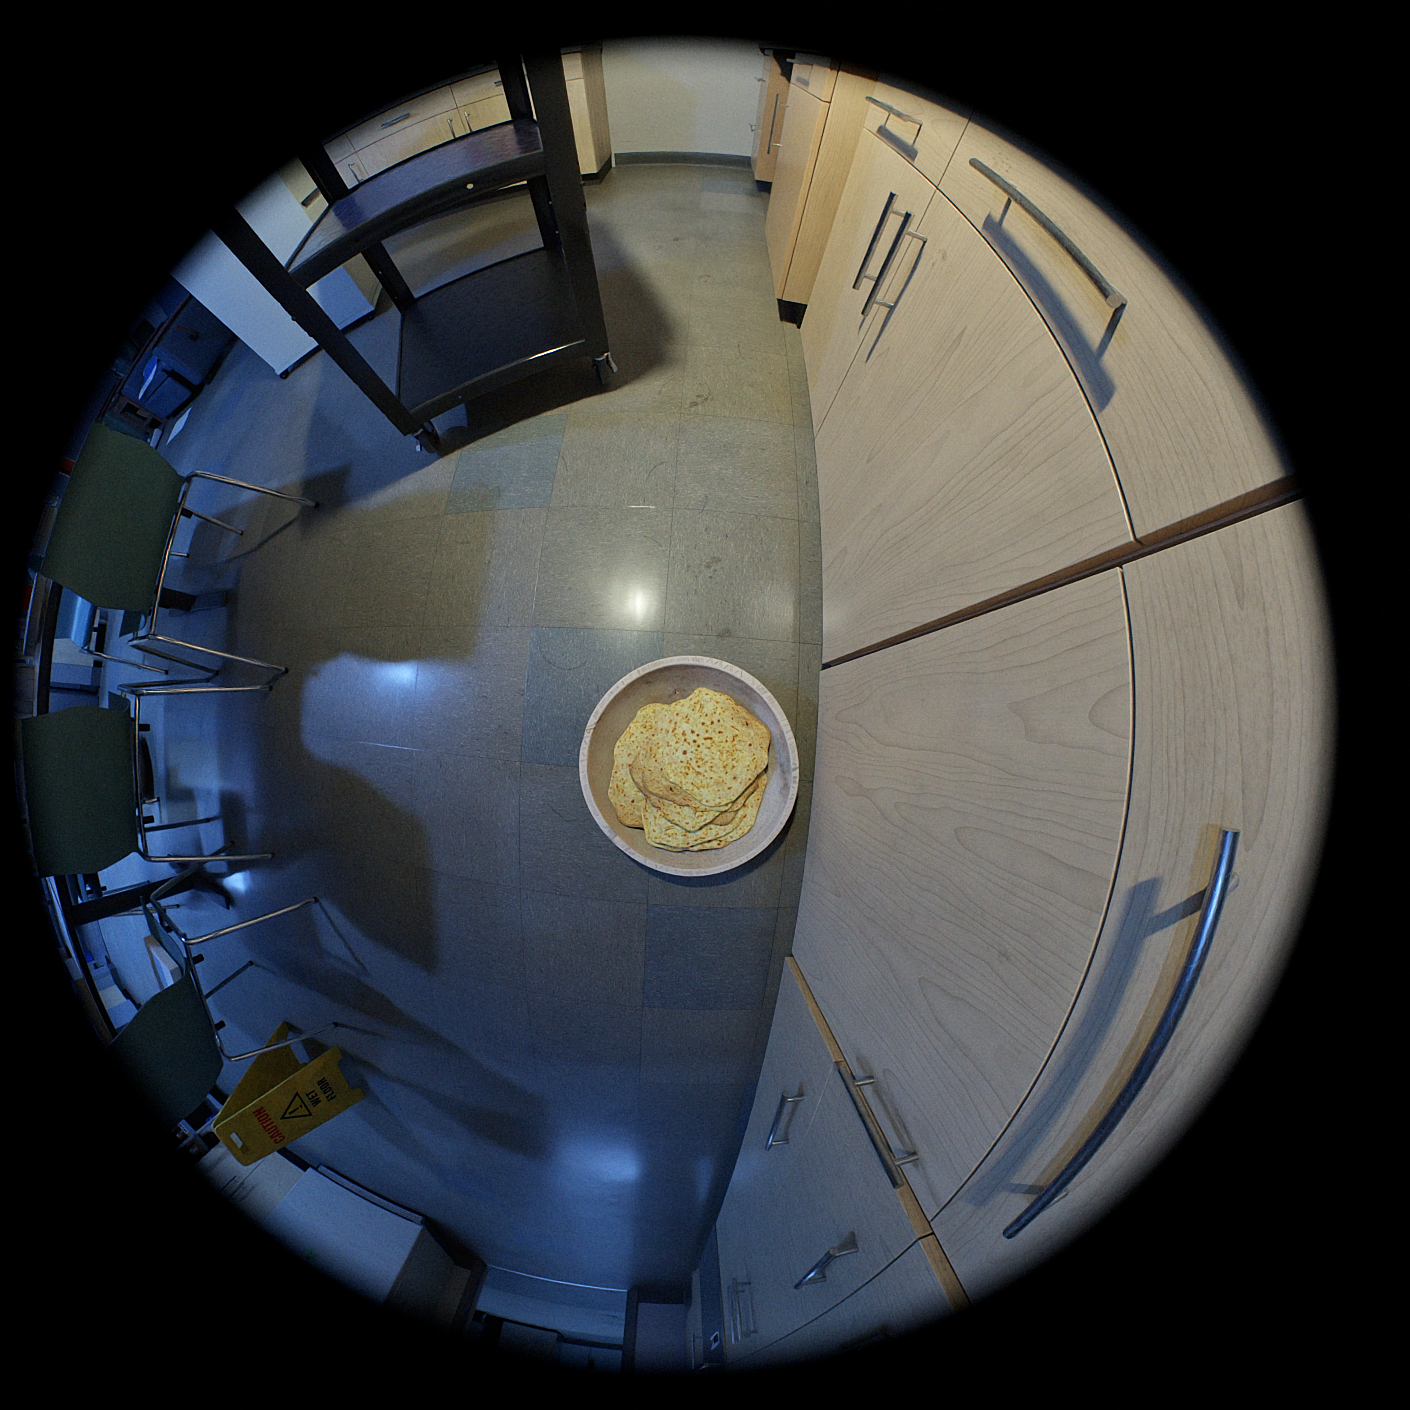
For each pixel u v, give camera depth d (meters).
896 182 0.200
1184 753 0.101
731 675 0.741
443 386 0.683
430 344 0.690
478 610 0.858
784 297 0.779
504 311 0.693
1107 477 0.139
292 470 0.878
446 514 0.868
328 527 0.868
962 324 0.233
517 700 0.851
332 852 0.835
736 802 0.749
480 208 0.947
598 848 0.840
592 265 0.481
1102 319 0.086
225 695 0.849
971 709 0.312
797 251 0.607
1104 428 0.128
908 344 0.341
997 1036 0.187
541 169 0.242
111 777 0.303
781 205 0.569
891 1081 0.294
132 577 0.315
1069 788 0.189
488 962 0.828
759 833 0.748
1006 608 0.263
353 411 0.885
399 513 0.868
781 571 0.863
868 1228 0.172
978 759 0.296
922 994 0.302
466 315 0.694
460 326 0.692
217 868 0.825
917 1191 0.164
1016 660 0.253
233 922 0.817
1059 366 0.145
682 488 0.870
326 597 0.860
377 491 0.872
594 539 0.865
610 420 0.877
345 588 0.861
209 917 0.814
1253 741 0.056
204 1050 0.293
